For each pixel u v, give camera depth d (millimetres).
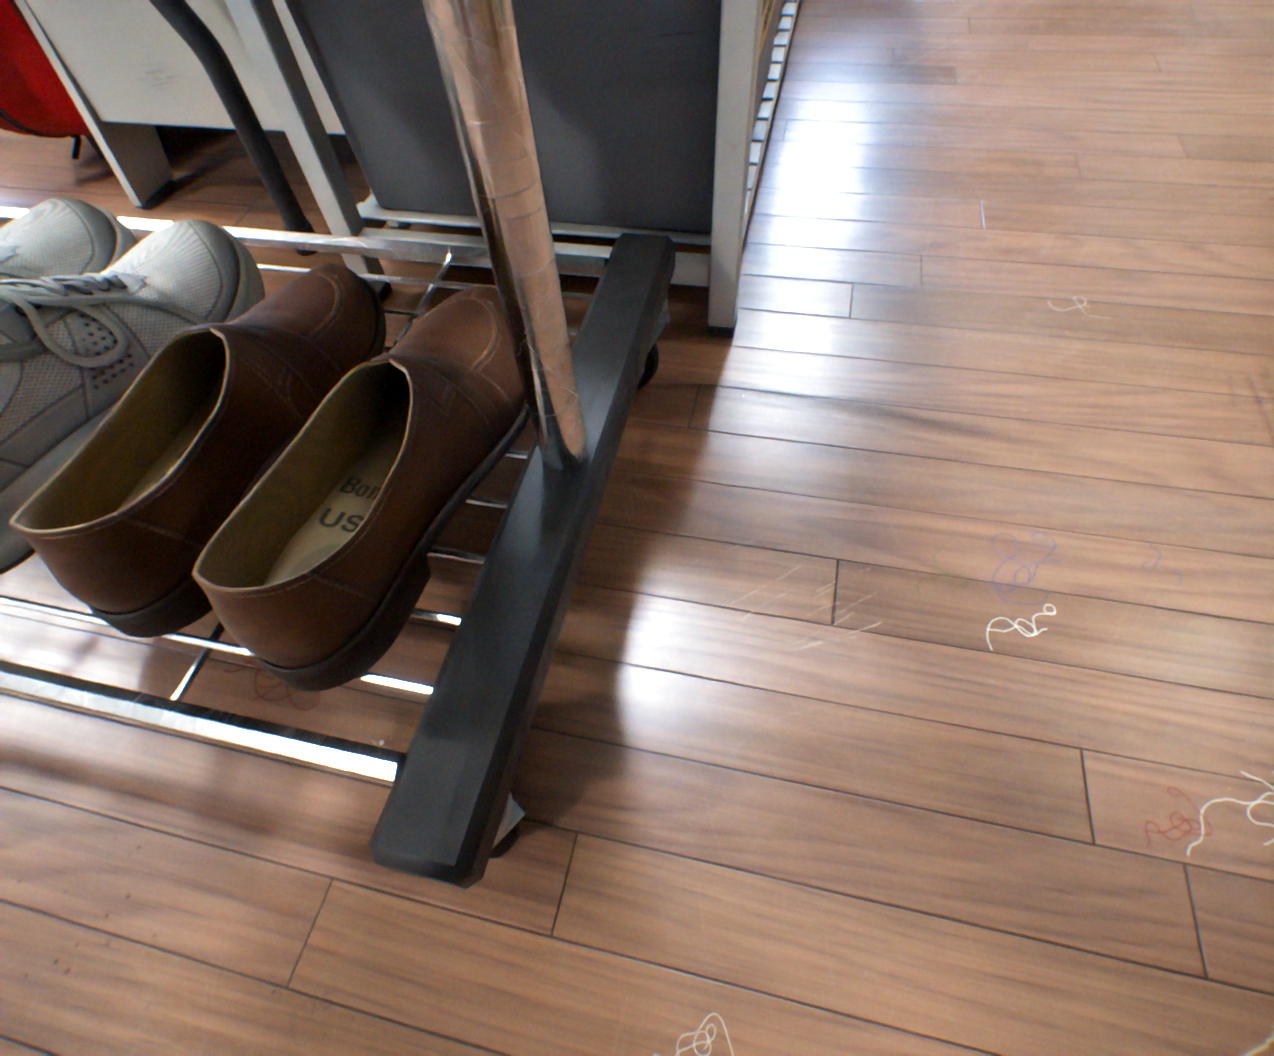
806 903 381
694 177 572
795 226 754
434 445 348
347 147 923
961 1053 339
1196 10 999
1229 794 399
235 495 367
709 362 638
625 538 530
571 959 372
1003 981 355
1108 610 470
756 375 624
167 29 675
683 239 615
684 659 469
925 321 651
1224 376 587
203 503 342
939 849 392
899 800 409
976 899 377
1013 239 716
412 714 458
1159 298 649
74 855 419
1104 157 793
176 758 451
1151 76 895
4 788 446
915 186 784
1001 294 667
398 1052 353
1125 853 385
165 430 393
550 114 555
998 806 403
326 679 317
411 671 476
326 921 390
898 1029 346
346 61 556
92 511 348
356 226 656
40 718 473
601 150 571
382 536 313
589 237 766
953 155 816
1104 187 759
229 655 492
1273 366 590
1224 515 508
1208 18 981
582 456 395
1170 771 409
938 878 384
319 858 410
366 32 533
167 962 383
